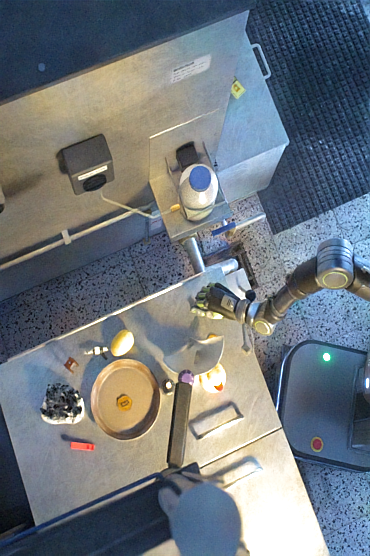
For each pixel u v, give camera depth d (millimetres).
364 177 3023
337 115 3078
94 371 2009
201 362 1984
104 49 1486
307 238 2948
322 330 2865
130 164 2043
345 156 3033
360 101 3095
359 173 3024
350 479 2743
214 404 2011
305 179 2997
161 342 2040
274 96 3075
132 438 1949
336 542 2688
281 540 1943
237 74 2538
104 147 1771
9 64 1464
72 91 1540
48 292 2822
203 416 2002
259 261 2912
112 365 1996
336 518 2707
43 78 1462
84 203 2160
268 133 2495
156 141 1965
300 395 2553
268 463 1986
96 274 2852
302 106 3077
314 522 1959
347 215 2983
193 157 2087
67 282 2837
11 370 1994
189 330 2054
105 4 1509
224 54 1693
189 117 1929
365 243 2961
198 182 2011
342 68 3128
